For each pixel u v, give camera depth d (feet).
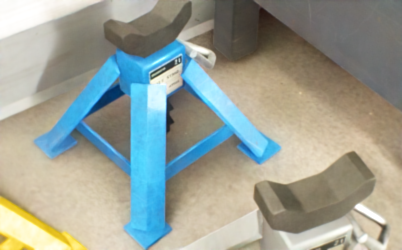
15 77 2.331
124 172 2.213
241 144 2.286
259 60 2.629
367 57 1.871
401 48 1.742
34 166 2.232
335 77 2.556
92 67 2.522
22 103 2.417
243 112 2.418
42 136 2.314
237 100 2.463
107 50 2.514
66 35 2.351
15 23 2.197
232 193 2.149
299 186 1.479
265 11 2.864
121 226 2.056
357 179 1.449
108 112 2.418
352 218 1.550
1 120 2.389
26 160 2.251
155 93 1.936
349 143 2.307
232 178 2.195
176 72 2.020
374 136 2.331
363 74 1.917
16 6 2.158
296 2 2.040
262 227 1.606
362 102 2.456
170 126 2.367
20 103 2.413
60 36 2.337
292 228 1.447
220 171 2.216
